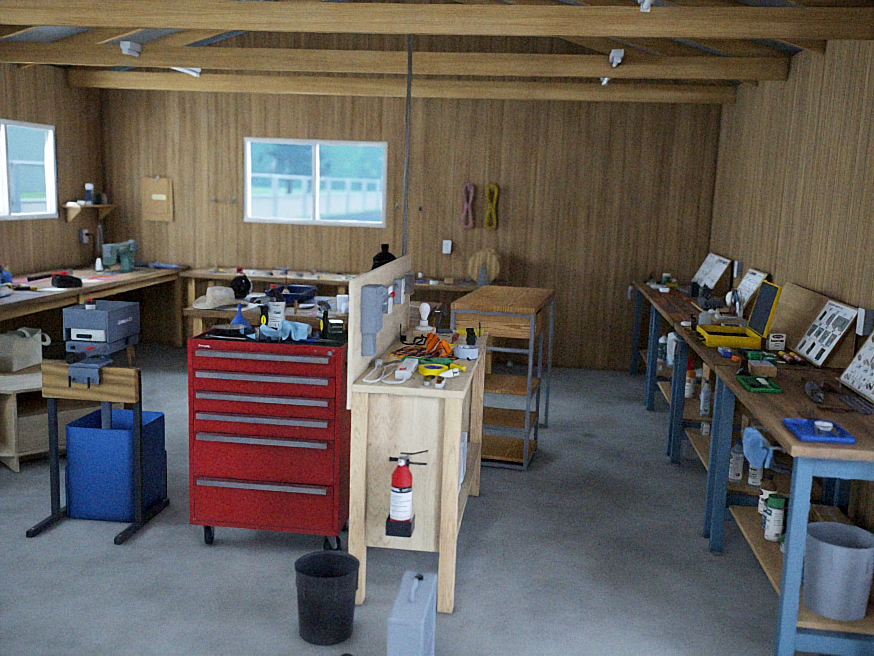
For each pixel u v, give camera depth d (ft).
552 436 19.529
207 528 13.046
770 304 14.909
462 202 26.717
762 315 15.206
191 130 27.381
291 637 10.558
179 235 27.978
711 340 14.929
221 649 10.242
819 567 9.891
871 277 13.133
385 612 11.248
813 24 13.571
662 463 17.883
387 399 11.001
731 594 12.143
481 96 24.294
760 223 20.042
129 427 14.838
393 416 11.028
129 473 13.701
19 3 15.029
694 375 20.200
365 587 11.919
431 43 26.075
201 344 12.358
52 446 13.635
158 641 10.374
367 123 26.683
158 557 12.633
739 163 22.620
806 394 11.641
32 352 21.352
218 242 27.859
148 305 28.485
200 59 19.943
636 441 19.390
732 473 14.428
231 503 12.695
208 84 25.168
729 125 24.179
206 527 13.066
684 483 16.702
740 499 13.934
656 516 14.941
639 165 25.912
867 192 13.504
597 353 26.960
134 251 25.900
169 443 18.001
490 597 11.764
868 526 12.728
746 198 21.591
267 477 12.562
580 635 10.859
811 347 14.132
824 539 10.421
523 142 26.211
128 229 28.151
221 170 27.470
